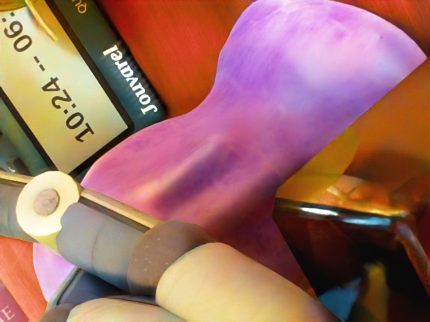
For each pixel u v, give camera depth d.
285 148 0.288
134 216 0.196
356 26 0.295
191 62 0.410
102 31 0.433
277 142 0.289
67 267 0.293
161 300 0.181
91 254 0.196
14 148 0.421
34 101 0.418
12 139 0.418
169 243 0.188
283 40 0.303
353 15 0.299
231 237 0.274
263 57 0.305
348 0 0.308
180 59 0.416
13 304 0.551
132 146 0.302
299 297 0.175
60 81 0.423
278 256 0.281
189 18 0.389
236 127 0.292
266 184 0.279
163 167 0.285
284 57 0.299
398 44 0.290
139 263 0.188
